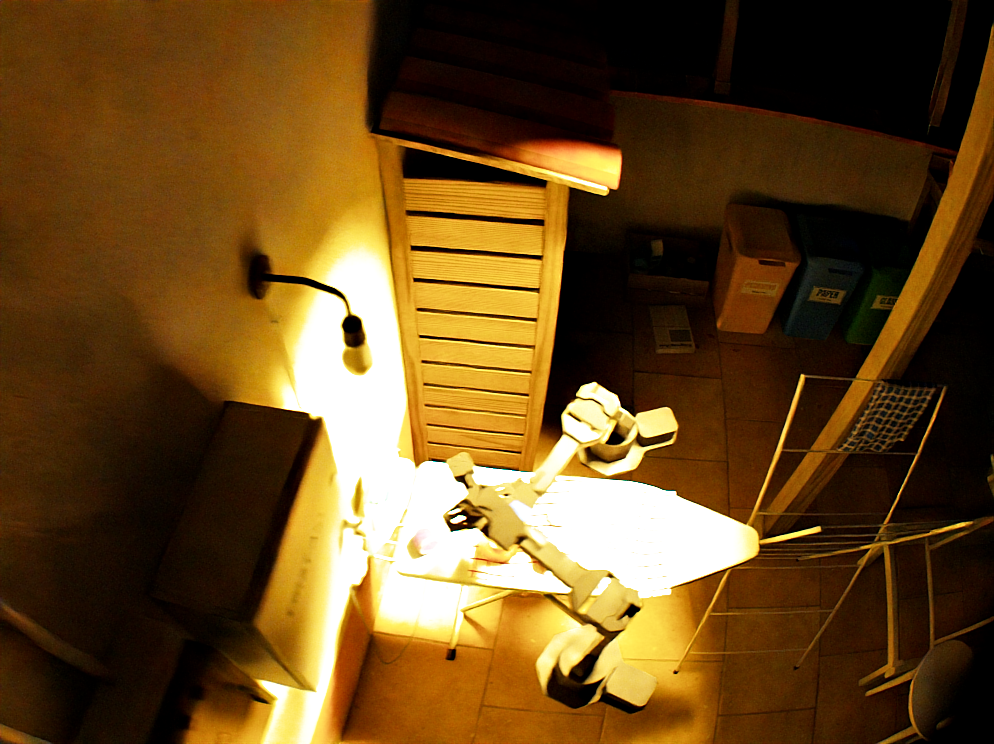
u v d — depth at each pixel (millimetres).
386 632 2330
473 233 1828
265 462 928
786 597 2044
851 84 4427
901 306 1347
